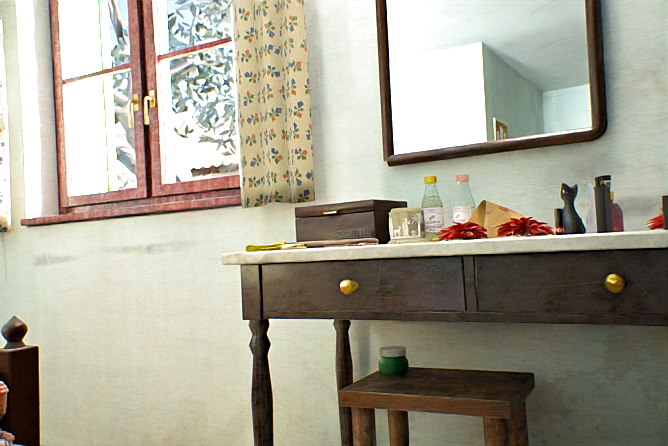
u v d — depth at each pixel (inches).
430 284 48.62
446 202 66.94
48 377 98.65
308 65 75.76
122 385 90.68
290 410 76.51
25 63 103.54
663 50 57.25
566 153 61.08
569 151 60.95
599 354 59.53
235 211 81.10
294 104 72.86
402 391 52.04
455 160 66.50
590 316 43.03
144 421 88.46
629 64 58.55
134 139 96.56
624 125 58.67
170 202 94.09
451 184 66.69
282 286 55.51
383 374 58.63
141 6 97.25
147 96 93.72
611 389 59.03
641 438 57.84
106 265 92.66
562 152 61.26
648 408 57.57
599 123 58.38
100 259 93.30
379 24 69.53
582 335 60.26
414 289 49.28
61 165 104.69
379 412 70.62
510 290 45.61
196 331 84.03
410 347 68.84
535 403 62.33
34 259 100.78
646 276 41.38
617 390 58.79
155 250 87.91
